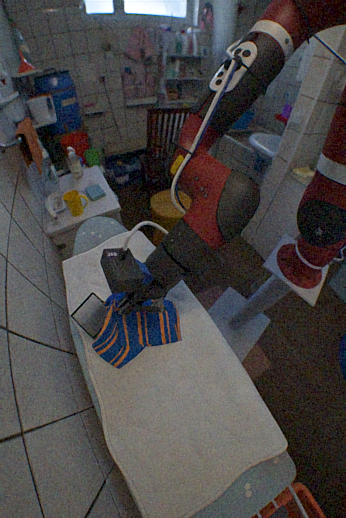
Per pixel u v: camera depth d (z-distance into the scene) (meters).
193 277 1.514
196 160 0.289
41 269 0.511
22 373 0.231
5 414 0.157
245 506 0.207
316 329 1.198
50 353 0.352
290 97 1.641
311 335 1.175
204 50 1.464
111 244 0.600
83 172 0.991
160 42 1.414
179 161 0.304
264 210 1.384
